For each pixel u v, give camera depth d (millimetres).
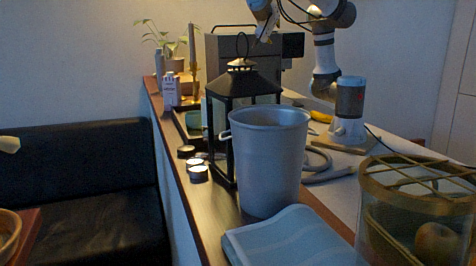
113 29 1793
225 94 598
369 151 1125
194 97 1274
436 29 2396
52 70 1767
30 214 1117
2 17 1649
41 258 1356
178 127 995
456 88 2426
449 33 2438
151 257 1456
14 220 1002
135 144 1840
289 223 489
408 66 2418
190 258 831
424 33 2377
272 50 1523
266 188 530
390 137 1247
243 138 513
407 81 2453
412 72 2443
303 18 2085
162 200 1770
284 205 547
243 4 1953
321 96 1233
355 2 2158
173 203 1140
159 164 1682
